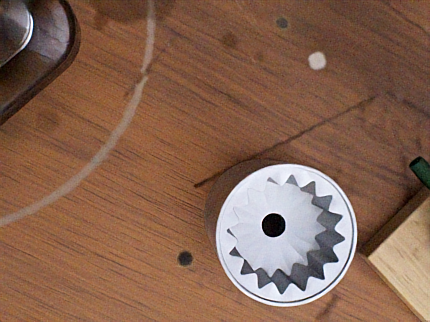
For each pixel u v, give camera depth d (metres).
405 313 0.232
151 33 0.217
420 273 0.219
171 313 0.222
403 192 0.230
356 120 0.227
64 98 0.215
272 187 0.196
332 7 0.224
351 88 0.226
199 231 0.222
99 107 0.216
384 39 0.227
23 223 0.215
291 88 0.224
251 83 0.222
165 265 0.221
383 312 0.231
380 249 0.217
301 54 0.223
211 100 0.221
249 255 0.196
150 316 0.221
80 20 0.214
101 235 0.218
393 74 0.228
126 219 0.219
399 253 0.218
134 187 0.219
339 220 0.178
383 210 0.229
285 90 0.223
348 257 0.178
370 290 0.230
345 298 0.229
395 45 0.227
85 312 0.219
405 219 0.218
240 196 0.174
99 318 0.219
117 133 0.217
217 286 0.223
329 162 0.226
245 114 0.222
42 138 0.215
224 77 0.221
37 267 0.216
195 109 0.220
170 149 0.220
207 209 0.209
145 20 0.217
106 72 0.216
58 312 0.218
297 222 0.197
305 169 0.175
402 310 0.232
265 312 0.226
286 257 0.197
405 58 0.228
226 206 0.174
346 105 0.226
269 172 0.175
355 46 0.226
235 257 0.174
